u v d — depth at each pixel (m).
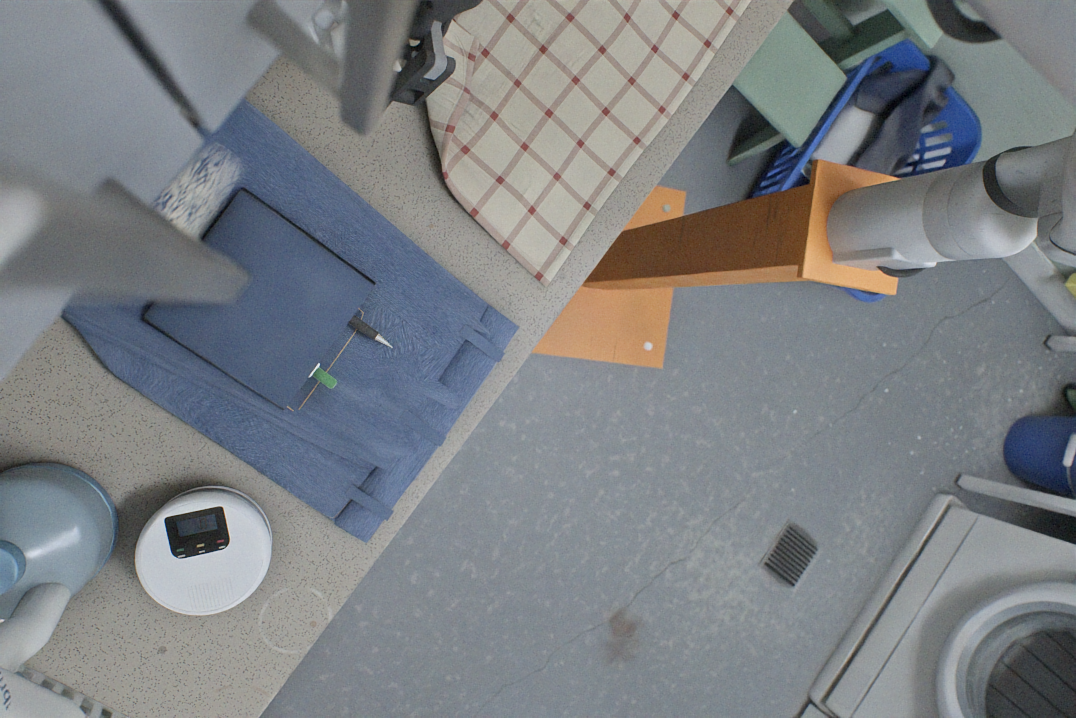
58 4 0.114
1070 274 1.978
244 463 0.664
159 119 0.183
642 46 0.743
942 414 2.063
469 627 1.695
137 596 0.647
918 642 1.882
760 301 1.853
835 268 0.834
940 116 1.718
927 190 0.690
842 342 1.939
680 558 1.847
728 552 1.888
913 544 2.026
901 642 1.920
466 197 0.694
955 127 1.717
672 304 1.780
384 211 0.683
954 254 0.686
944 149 1.860
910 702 1.798
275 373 0.613
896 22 1.457
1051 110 1.575
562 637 1.767
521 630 1.734
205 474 0.655
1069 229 0.492
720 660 1.909
